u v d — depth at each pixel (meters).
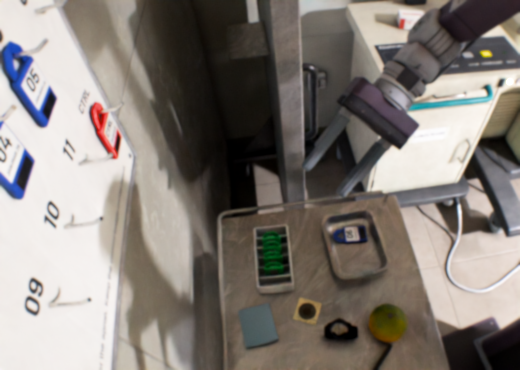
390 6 1.390
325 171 2.086
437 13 0.487
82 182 0.406
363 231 0.902
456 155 1.576
